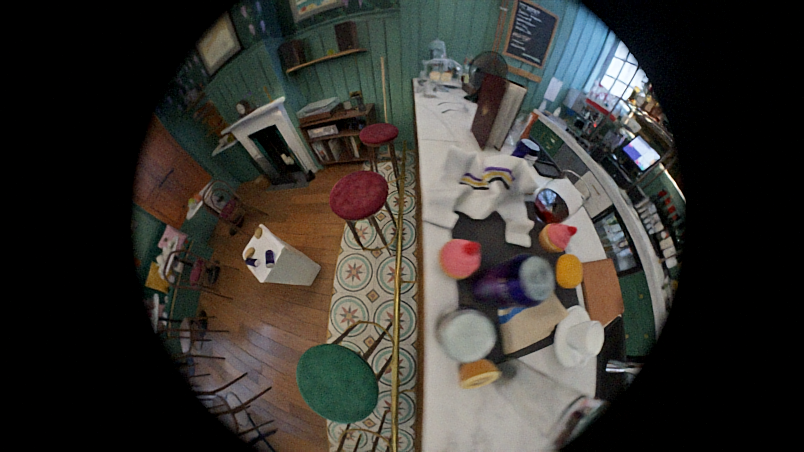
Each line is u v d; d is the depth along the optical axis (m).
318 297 1.073
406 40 0.846
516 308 0.181
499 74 0.525
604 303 0.141
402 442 0.401
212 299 0.846
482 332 0.117
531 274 0.107
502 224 0.269
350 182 0.736
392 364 0.684
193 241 0.864
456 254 0.181
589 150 0.743
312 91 1.224
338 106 1.333
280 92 0.921
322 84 1.177
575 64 0.578
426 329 0.182
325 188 1.744
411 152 2.094
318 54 0.864
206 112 0.763
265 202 1.668
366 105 1.398
